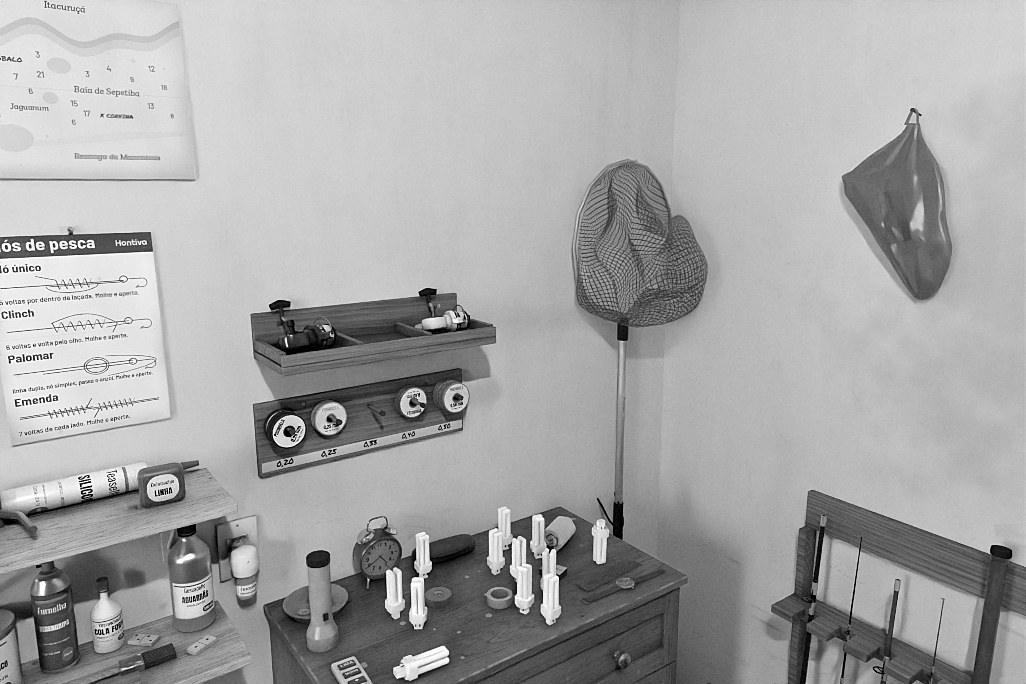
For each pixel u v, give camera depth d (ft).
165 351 4.465
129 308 4.294
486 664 4.439
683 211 6.664
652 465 7.236
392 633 4.746
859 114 5.279
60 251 4.056
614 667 5.200
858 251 5.403
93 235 4.133
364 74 4.895
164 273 4.390
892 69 5.064
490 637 4.698
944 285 4.962
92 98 4.024
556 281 6.142
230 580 4.940
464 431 5.849
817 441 5.864
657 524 7.428
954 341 4.956
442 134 5.301
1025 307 4.606
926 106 4.919
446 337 4.948
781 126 5.779
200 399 4.629
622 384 6.620
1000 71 4.564
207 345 4.599
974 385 4.892
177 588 4.495
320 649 4.563
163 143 4.253
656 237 6.742
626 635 5.220
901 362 5.253
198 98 4.342
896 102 5.068
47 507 4.059
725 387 6.527
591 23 5.909
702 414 6.779
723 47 6.119
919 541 5.253
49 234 4.032
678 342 6.905
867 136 5.252
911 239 4.896
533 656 4.681
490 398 5.945
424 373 5.544
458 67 5.288
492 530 5.397
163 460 4.564
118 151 4.131
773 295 6.019
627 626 5.170
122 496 4.299
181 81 4.257
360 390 5.208
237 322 4.681
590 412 6.625
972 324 4.855
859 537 5.615
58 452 4.230
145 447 4.491
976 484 4.962
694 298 6.685
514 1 5.466
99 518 4.023
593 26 5.926
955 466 5.053
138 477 4.097
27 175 3.913
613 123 6.217
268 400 4.882
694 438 6.894
